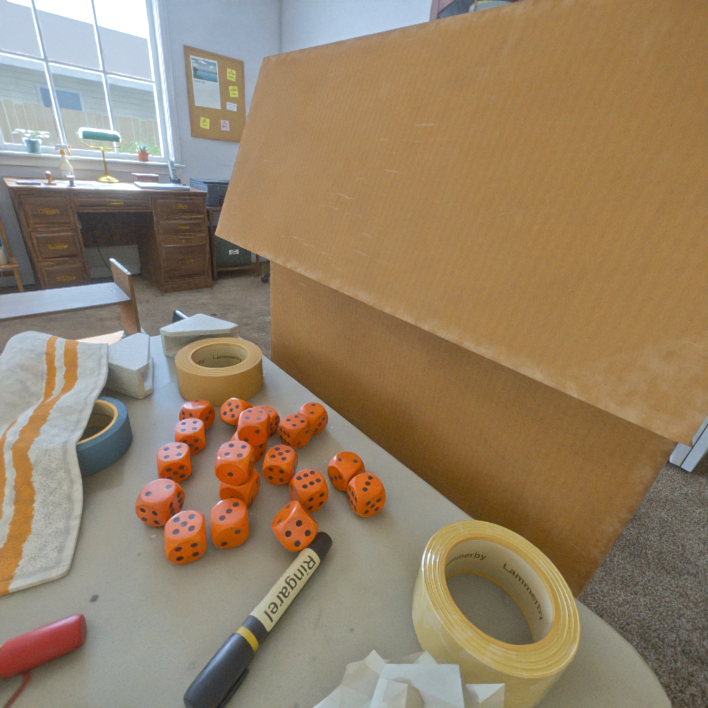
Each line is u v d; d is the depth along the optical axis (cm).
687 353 20.7
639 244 22.5
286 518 30.8
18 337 49.8
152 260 294.0
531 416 36.9
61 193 227.3
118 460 39.5
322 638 26.6
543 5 27.5
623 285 22.9
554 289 25.5
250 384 50.8
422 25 34.9
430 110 33.4
